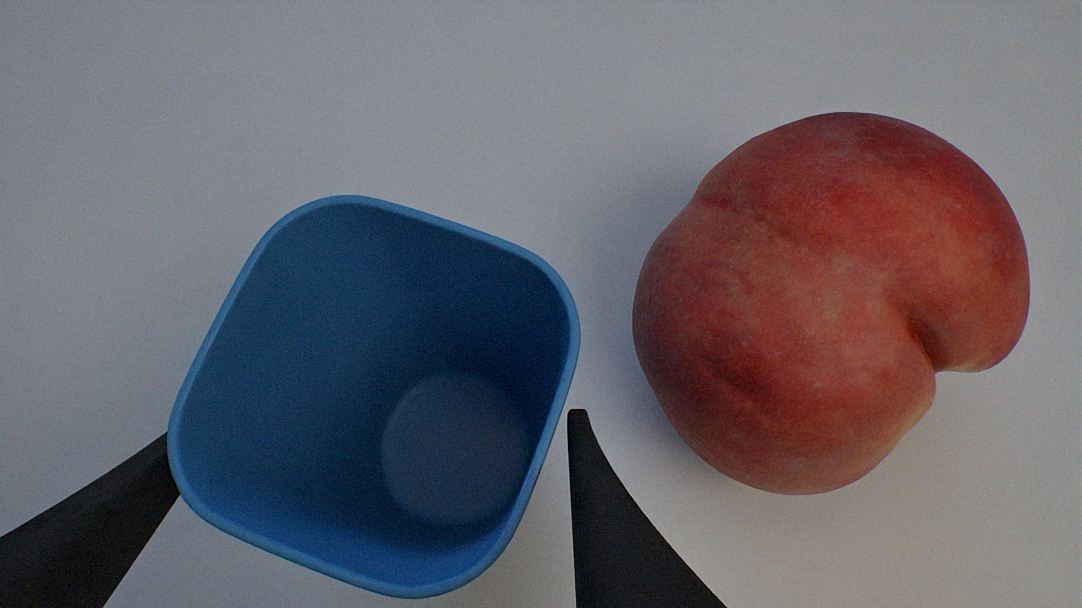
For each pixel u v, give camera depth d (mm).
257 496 145
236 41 274
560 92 263
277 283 148
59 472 227
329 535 145
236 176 257
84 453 229
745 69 264
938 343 162
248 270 138
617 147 256
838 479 173
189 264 247
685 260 175
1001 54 263
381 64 269
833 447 159
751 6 272
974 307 157
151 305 243
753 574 213
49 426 232
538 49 269
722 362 161
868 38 267
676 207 249
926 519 216
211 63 271
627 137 257
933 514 217
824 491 181
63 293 245
